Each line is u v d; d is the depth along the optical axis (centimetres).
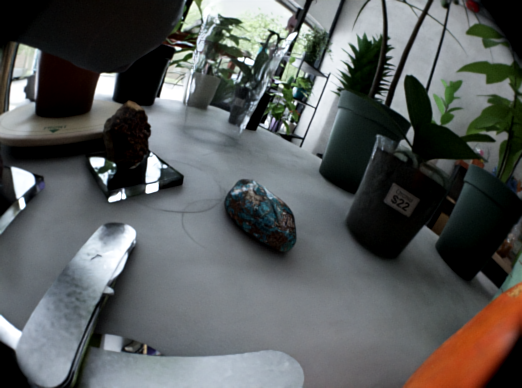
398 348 9.9
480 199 20.3
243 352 8.3
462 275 22.2
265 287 12.6
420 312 13.7
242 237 16.3
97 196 13.8
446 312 14.1
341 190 37.0
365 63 94.4
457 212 25.4
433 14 103.7
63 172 14.1
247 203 16.2
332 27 213.2
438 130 11.7
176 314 9.0
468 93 108.6
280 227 15.3
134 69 40.1
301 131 277.7
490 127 19.0
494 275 62.6
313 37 164.1
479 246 19.9
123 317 7.5
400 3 124.2
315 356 8.9
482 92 96.7
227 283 11.9
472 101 107.7
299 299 12.5
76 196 12.7
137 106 16.2
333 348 9.6
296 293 12.9
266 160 36.8
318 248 18.4
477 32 16.0
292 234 15.2
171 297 9.7
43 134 13.0
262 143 48.1
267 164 35.0
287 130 129.0
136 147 15.2
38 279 6.2
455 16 85.4
